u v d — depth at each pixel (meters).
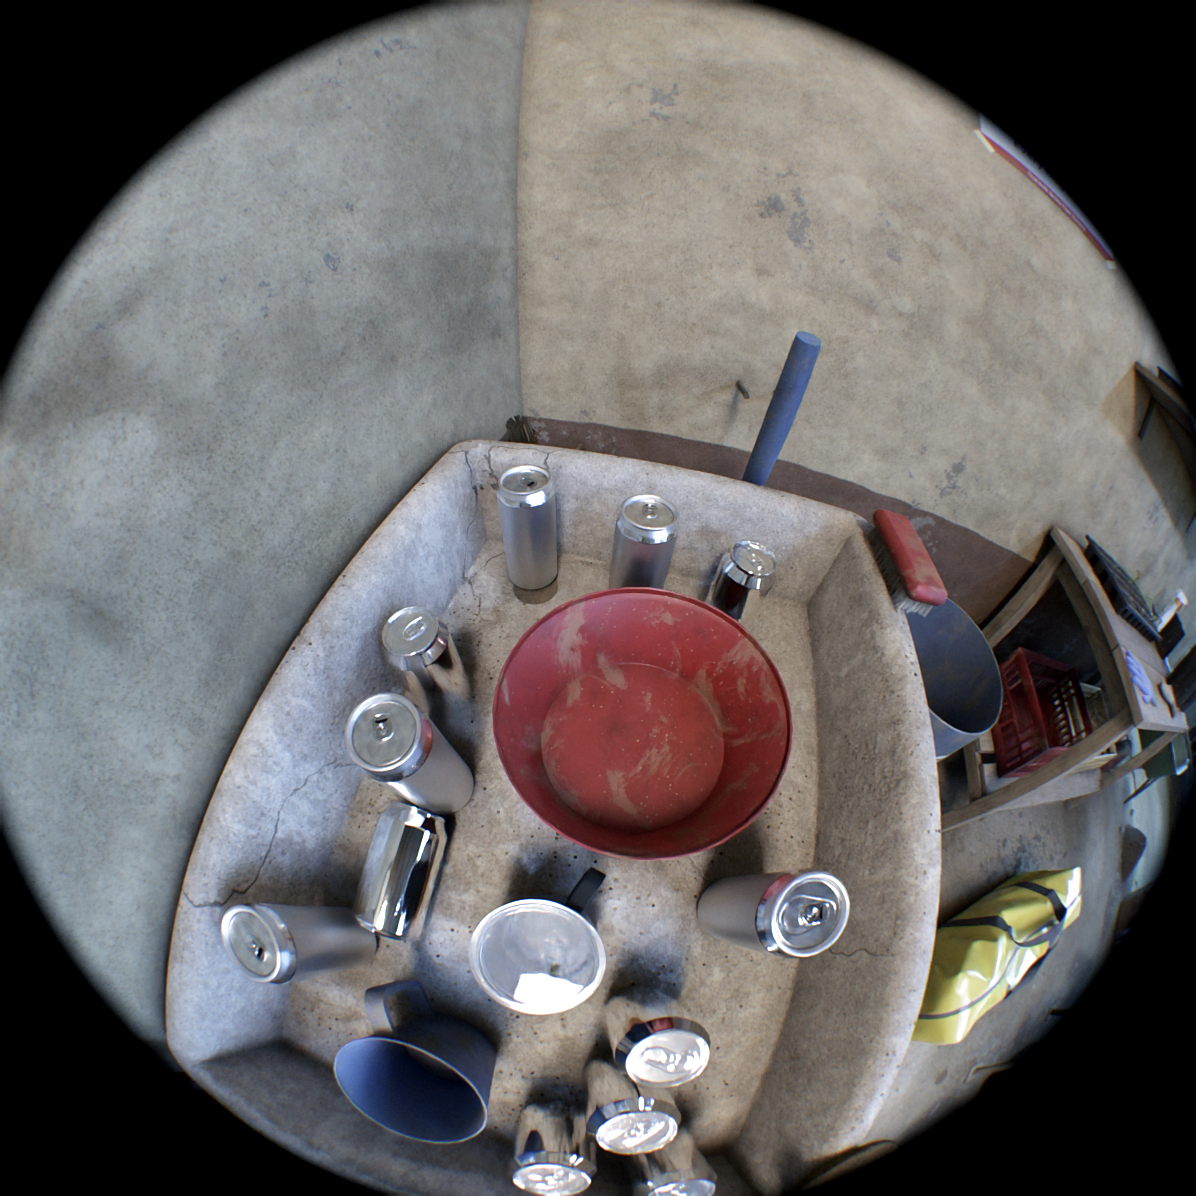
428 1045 0.131
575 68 0.170
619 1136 0.075
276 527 0.265
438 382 0.443
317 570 0.330
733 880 0.266
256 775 0.211
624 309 0.549
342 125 0.092
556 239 0.464
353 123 0.098
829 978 0.186
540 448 0.475
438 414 0.469
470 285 0.418
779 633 0.500
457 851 0.319
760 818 0.348
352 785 0.335
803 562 0.476
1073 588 0.437
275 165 0.079
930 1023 0.229
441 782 0.278
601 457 0.465
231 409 0.183
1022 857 0.579
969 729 0.623
